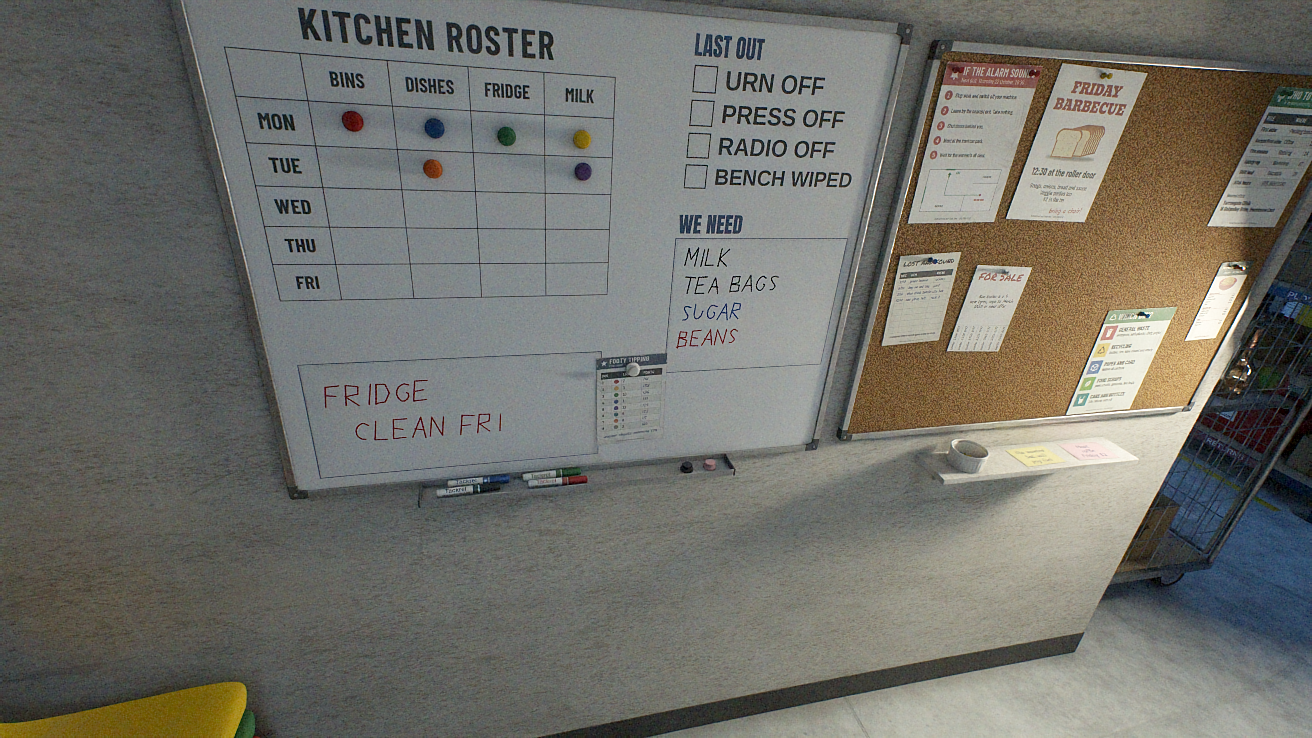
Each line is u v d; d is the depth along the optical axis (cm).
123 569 120.7
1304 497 325.5
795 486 155.5
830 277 129.3
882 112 116.2
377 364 113.6
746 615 172.9
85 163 91.2
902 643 197.6
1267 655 231.8
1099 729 199.6
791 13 104.2
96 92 88.0
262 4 87.0
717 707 188.0
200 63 88.3
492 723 166.5
